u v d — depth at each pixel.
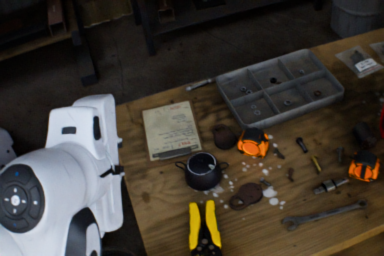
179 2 3.319
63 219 0.517
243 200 1.259
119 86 3.002
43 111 2.926
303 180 1.296
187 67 3.053
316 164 1.315
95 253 0.567
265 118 1.466
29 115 2.916
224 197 1.288
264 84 1.571
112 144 0.725
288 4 3.440
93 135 0.619
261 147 1.331
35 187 0.483
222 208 1.264
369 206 1.210
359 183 1.264
